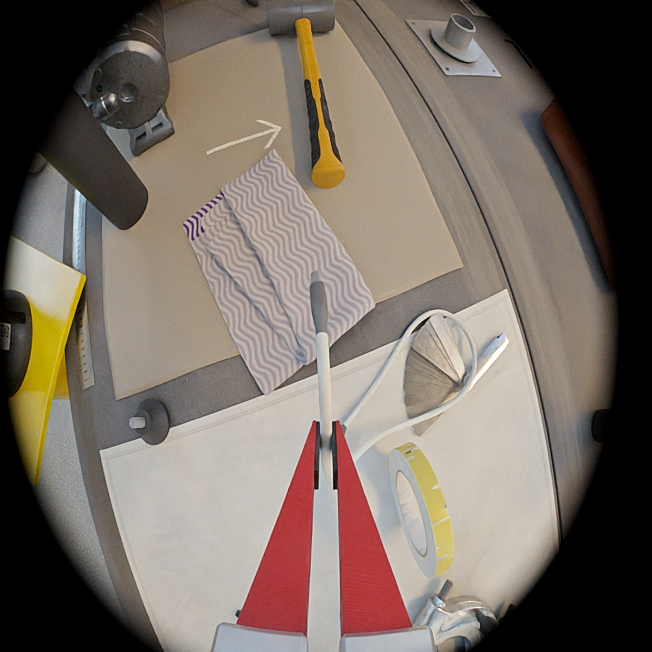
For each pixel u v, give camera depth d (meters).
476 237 0.360
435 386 0.319
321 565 0.285
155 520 0.289
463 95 0.415
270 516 0.295
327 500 0.299
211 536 0.289
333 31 0.438
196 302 0.338
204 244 0.348
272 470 0.305
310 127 0.354
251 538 0.290
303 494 0.098
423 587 0.277
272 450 0.309
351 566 0.071
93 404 0.313
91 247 0.353
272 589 0.064
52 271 0.320
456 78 0.424
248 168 0.372
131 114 0.322
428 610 0.253
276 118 0.390
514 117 0.414
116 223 0.336
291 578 0.068
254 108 0.394
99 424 0.309
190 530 0.289
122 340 0.328
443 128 0.396
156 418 0.292
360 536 0.080
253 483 0.302
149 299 0.338
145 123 0.350
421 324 0.337
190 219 0.356
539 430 0.311
